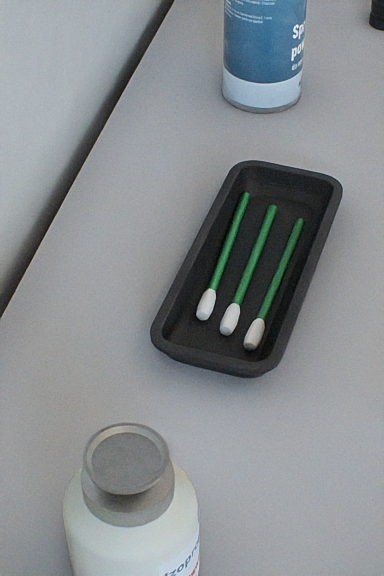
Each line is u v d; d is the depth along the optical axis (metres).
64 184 0.844
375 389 0.669
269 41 0.829
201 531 0.596
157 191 0.806
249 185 0.798
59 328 0.707
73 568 0.546
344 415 0.655
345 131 0.860
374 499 0.611
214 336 0.696
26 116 0.737
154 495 0.502
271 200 0.792
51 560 0.582
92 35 0.843
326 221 0.748
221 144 0.847
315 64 0.930
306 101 0.889
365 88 0.904
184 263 0.718
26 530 0.596
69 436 0.644
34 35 0.723
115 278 0.740
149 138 0.853
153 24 1.013
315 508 0.607
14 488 0.616
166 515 0.511
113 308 0.719
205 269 0.735
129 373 0.679
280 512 0.605
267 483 0.619
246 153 0.839
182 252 0.758
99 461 0.502
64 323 0.710
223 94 0.893
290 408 0.659
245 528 0.598
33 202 0.783
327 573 0.576
